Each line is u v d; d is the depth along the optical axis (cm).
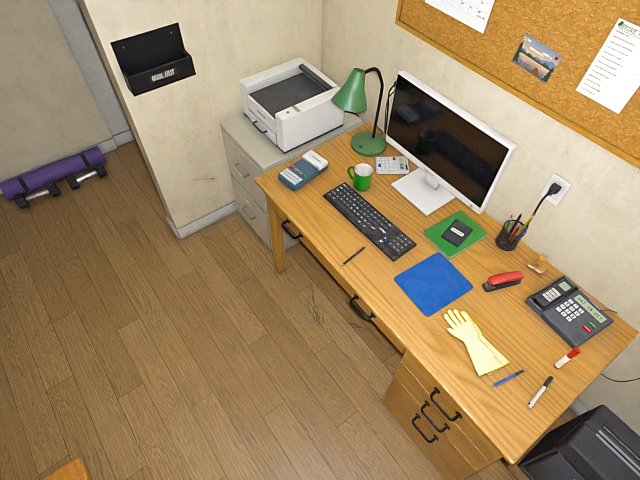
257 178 189.4
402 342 145.1
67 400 204.2
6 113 253.0
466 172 160.0
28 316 229.5
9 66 238.9
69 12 240.9
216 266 250.2
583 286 167.3
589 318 148.1
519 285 158.9
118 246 257.5
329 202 181.1
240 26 194.2
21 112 257.4
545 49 134.9
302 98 204.6
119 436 195.1
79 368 213.3
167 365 214.7
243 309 233.9
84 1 152.3
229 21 189.4
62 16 240.2
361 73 162.4
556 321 147.1
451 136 157.6
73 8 240.8
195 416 200.5
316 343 222.9
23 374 211.2
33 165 282.1
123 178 291.2
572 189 151.4
